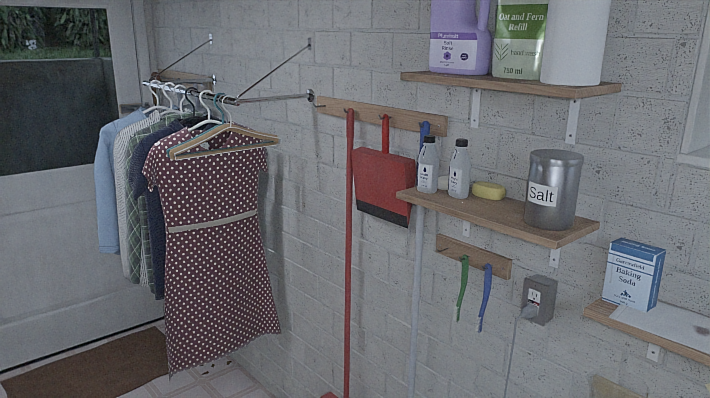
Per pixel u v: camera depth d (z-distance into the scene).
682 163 1.136
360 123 1.862
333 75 1.926
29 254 2.850
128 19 2.896
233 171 2.110
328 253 2.159
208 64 2.594
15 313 2.873
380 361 2.035
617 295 1.181
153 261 2.112
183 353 2.182
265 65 2.229
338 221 2.063
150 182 1.927
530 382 1.534
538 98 1.353
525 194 1.428
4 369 2.918
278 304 2.531
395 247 1.847
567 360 1.428
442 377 1.801
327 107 1.948
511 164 1.444
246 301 2.314
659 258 1.119
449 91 1.549
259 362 2.800
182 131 1.946
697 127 1.131
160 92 3.096
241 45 2.341
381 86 1.752
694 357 1.024
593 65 1.112
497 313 1.573
